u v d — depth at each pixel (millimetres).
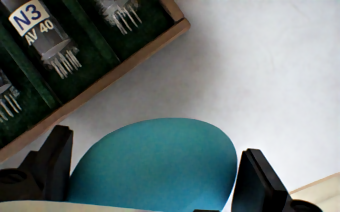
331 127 243
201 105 240
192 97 240
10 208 97
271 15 237
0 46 227
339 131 243
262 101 241
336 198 1074
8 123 231
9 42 221
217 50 238
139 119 240
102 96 239
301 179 245
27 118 231
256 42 238
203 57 238
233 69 239
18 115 231
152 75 238
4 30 221
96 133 241
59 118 217
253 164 160
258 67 239
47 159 135
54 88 230
